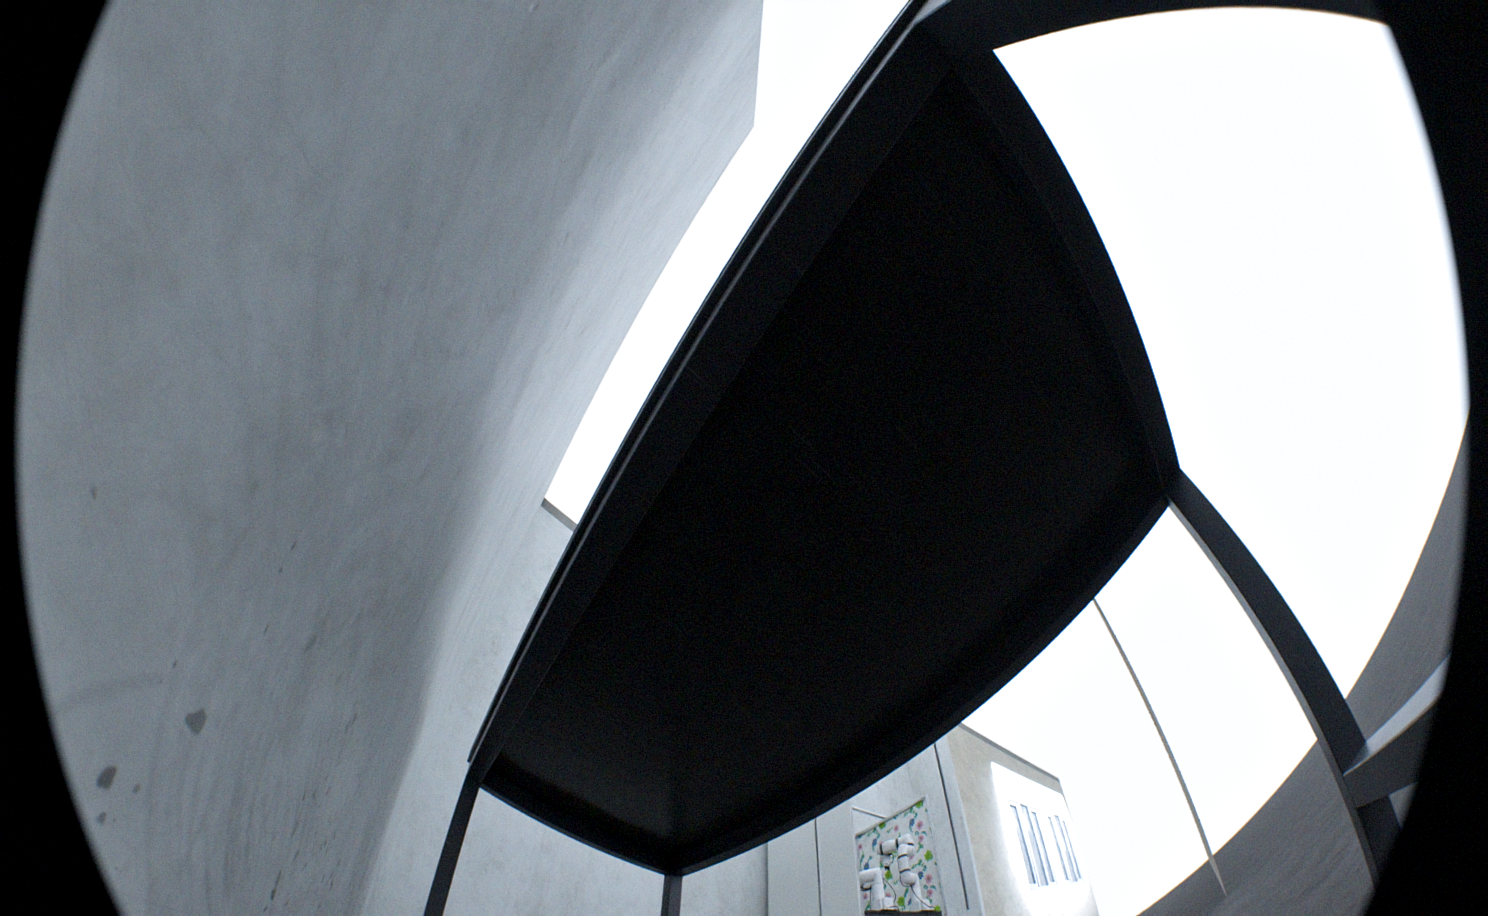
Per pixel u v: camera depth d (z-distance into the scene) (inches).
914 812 119.70
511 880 65.07
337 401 4.59
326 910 9.53
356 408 5.24
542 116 6.61
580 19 5.53
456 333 8.27
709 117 25.67
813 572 23.80
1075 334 17.68
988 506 21.90
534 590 116.80
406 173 3.94
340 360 4.30
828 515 22.20
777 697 28.72
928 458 20.74
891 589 24.34
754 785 34.79
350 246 3.53
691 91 16.44
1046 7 6.12
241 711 3.22
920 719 29.46
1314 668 6.45
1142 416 17.31
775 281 15.77
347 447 5.36
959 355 18.52
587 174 11.17
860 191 14.33
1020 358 18.40
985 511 22.04
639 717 30.43
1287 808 34.55
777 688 28.27
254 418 2.78
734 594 24.58
